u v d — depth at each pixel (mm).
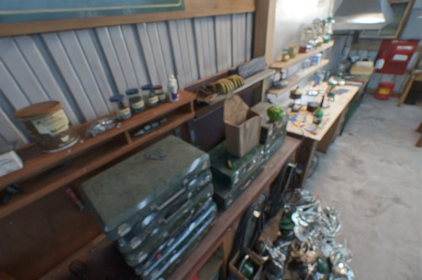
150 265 900
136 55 1120
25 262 1003
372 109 4320
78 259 1161
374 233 2029
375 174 2711
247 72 1650
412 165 2796
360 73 3719
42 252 1050
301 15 2204
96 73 999
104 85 1047
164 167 862
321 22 2523
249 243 1887
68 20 821
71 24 833
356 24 2761
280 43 2061
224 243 1419
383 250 1885
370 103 4578
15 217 903
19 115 708
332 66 4137
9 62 761
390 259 1816
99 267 1112
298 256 1764
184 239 1023
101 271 1093
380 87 4618
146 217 752
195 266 1103
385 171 2743
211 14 1377
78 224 1149
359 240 1983
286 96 2726
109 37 989
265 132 1548
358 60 4562
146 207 730
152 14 1071
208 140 1839
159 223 826
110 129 925
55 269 1123
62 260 1152
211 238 1201
